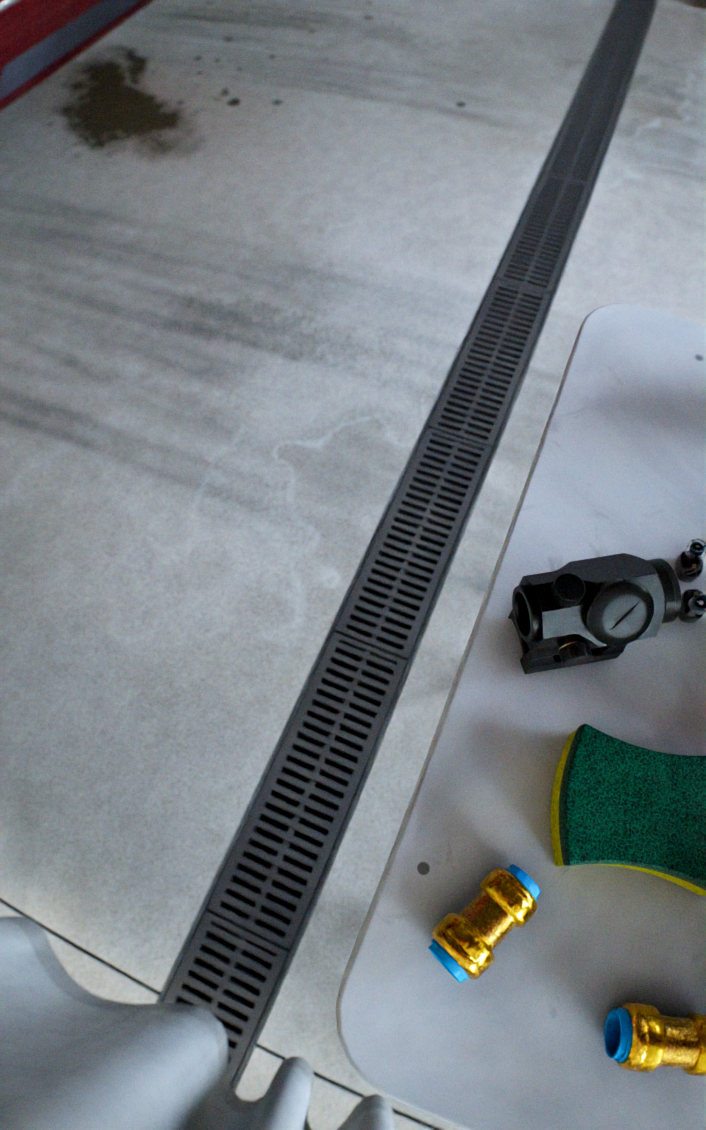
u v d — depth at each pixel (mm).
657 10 2290
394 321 1510
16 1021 659
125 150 1907
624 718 353
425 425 1370
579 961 301
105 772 1077
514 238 1630
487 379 1420
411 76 2035
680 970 296
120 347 1515
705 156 1790
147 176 1832
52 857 1018
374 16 2271
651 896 312
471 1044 288
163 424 1404
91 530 1291
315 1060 877
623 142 1825
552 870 321
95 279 1632
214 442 1375
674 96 1954
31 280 1648
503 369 1431
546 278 1558
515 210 1682
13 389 1475
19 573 1255
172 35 2281
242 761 1076
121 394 1449
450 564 1221
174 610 1205
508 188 1727
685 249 1595
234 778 1064
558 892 316
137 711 1122
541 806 335
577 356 472
